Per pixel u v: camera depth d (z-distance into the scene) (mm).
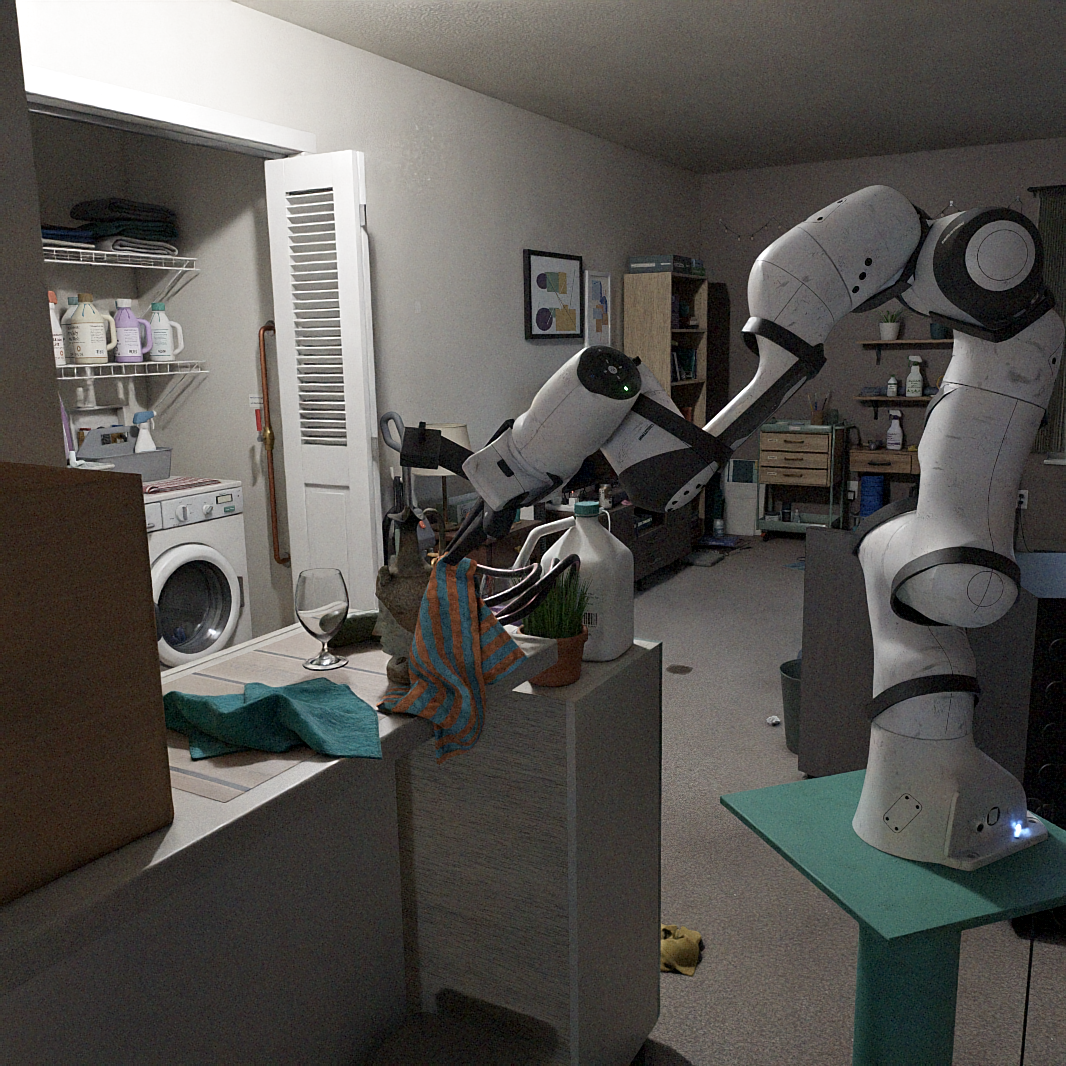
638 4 3285
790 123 5193
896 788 1139
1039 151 5770
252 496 4059
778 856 2636
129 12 2862
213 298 3973
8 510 778
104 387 4085
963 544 1015
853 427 6566
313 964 1502
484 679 1281
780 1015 2021
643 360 5842
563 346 5283
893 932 994
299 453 3606
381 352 3971
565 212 5187
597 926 1646
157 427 4270
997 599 1008
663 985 2122
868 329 6411
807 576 2969
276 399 3900
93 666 853
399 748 1159
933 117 5114
